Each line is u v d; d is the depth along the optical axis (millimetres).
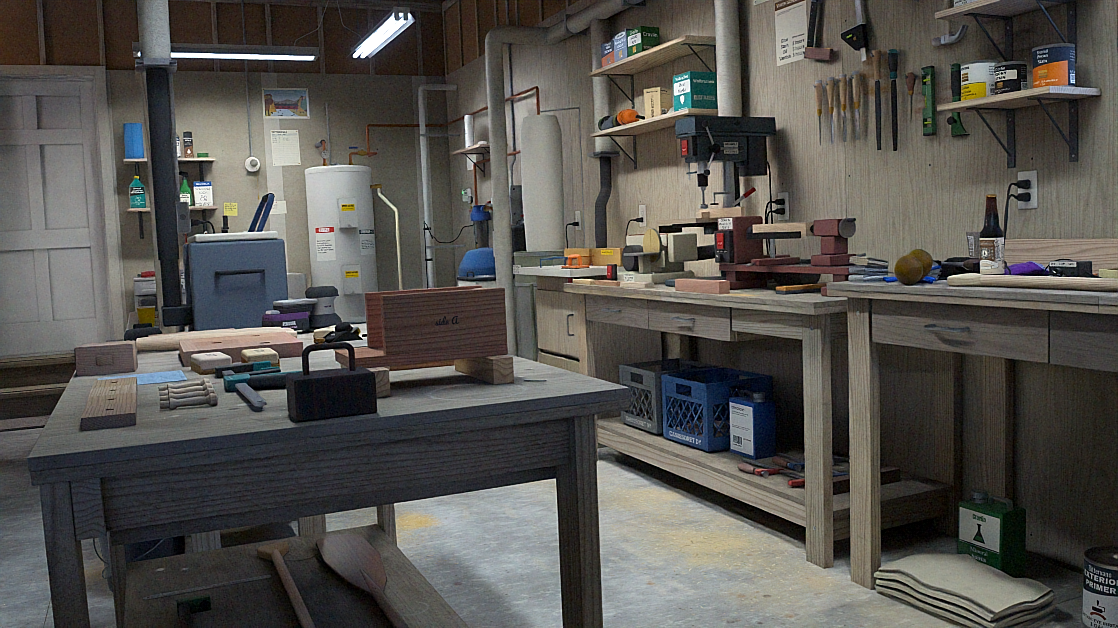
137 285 6461
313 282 7188
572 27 5352
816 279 3388
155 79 3087
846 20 3481
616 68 4772
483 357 1666
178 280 3172
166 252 3134
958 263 2633
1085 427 2693
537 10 6105
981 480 3060
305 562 2643
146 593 2438
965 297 2265
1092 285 2032
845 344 3625
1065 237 2711
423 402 1481
